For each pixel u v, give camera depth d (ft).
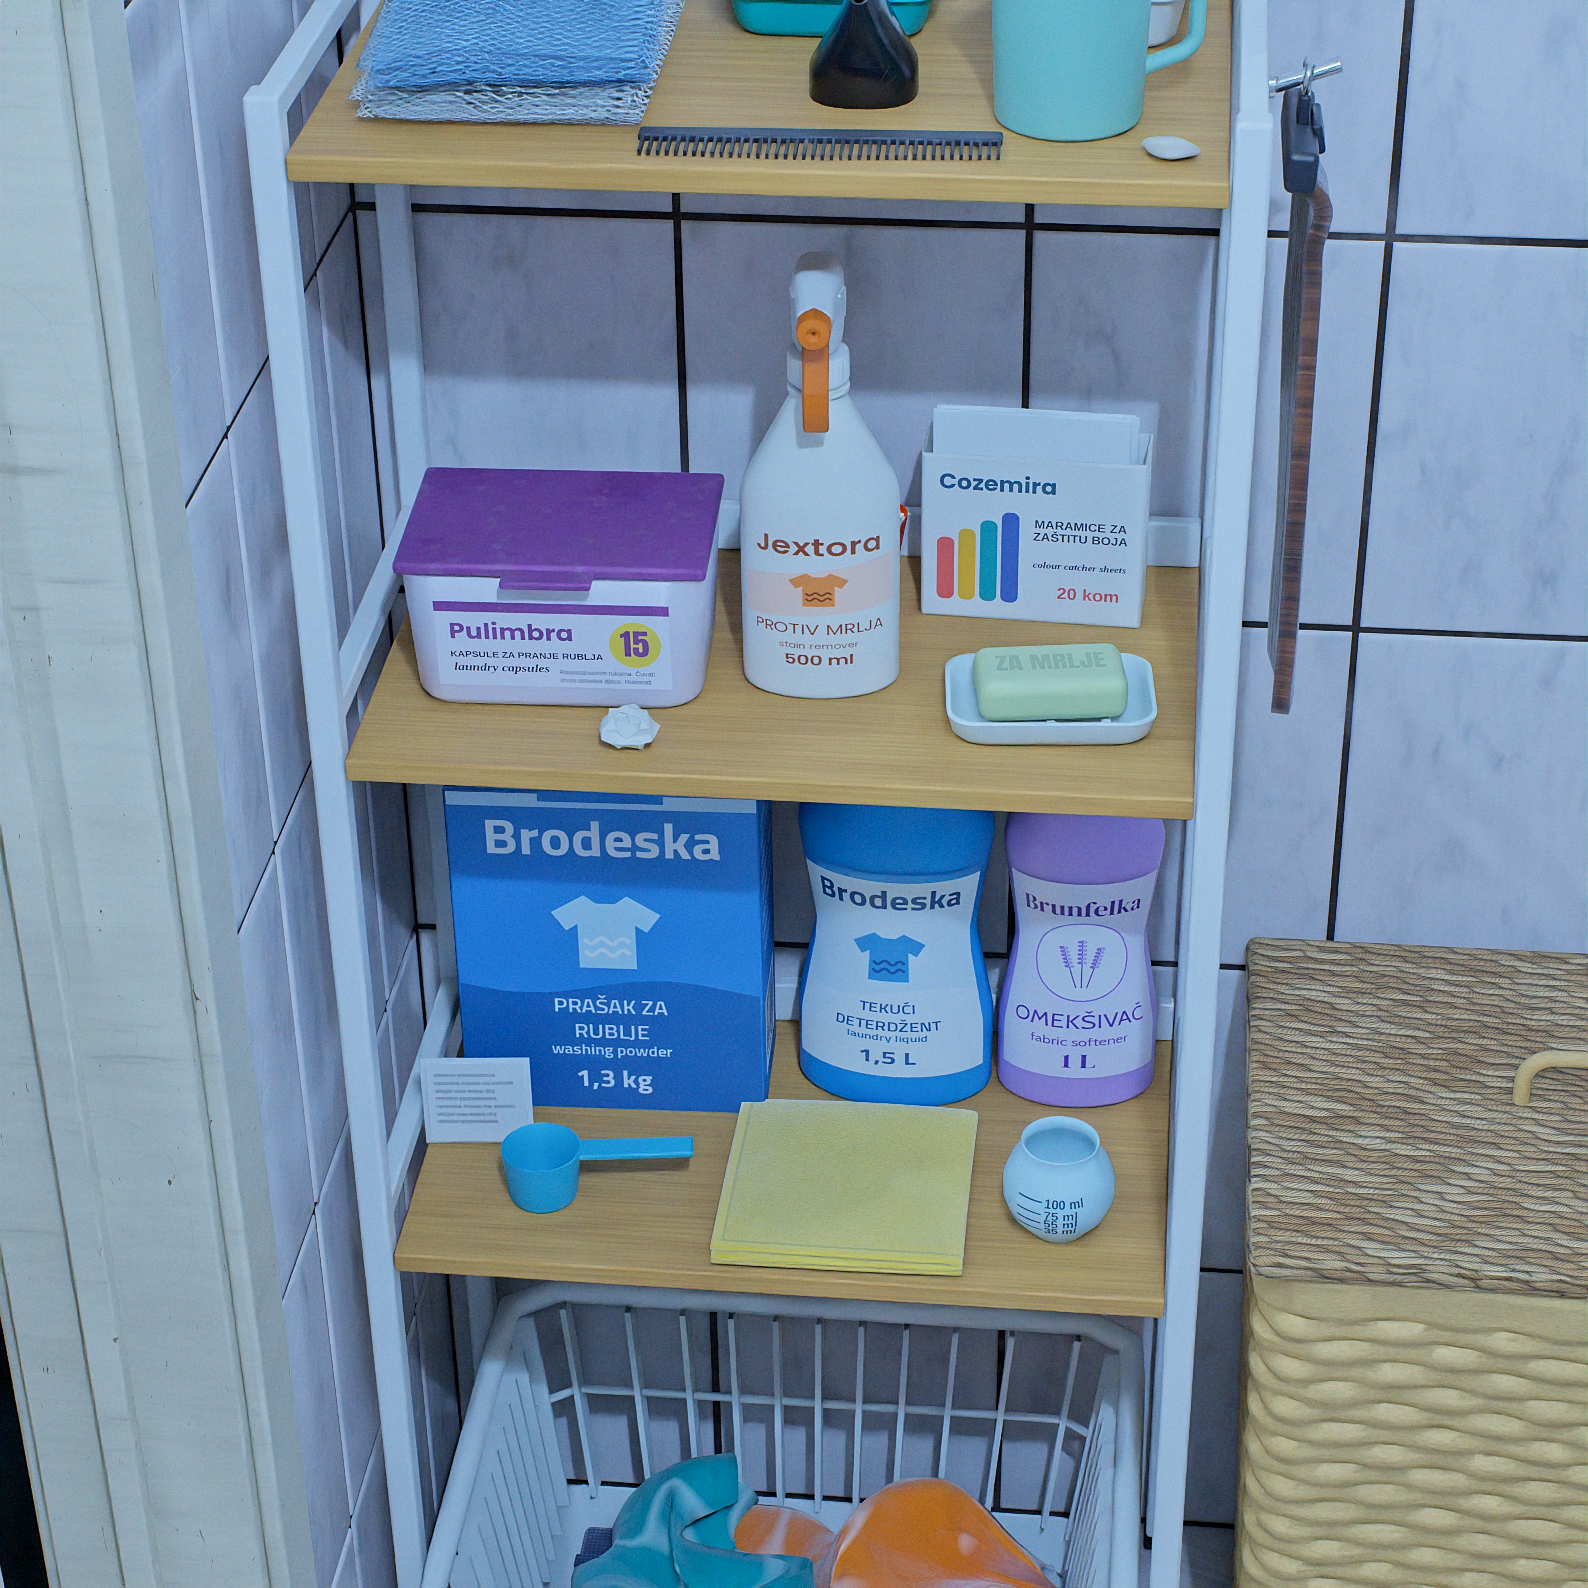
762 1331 8.008
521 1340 7.826
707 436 6.768
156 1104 5.789
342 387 6.569
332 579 6.561
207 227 5.594
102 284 5.011
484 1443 7.451
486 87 5.621
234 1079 5.854
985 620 6.557
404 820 7.312
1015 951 7.028
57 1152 5.818
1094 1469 7.571
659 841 6.794
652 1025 7.039
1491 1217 6.392
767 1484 8.269
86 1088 5.787
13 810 5.446
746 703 6.311
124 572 5.233
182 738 5.438
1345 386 6.563
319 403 6.394
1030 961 6.992
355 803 6.846
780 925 7.381
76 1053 5.723
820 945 7.029
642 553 6.157
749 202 6.492
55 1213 5.945
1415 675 6.883
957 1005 7.023
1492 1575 6.729
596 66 5.590
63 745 5.416
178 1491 6.276
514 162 5.513
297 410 5.794
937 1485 7.673
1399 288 6.443
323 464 6.447
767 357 6.662
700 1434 8.203
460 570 6.136
